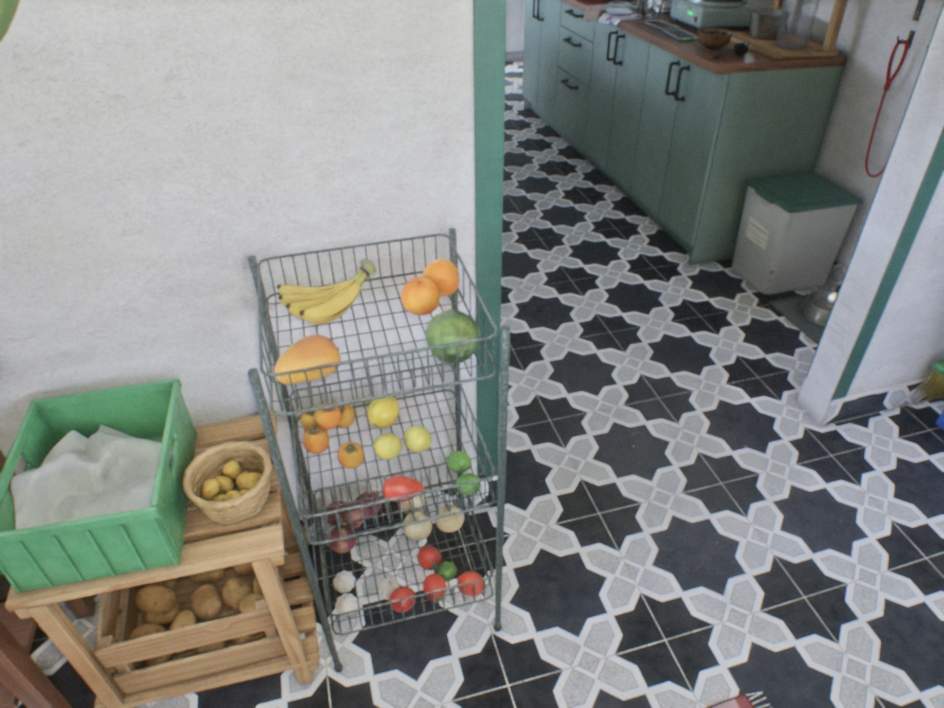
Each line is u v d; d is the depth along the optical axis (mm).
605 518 1901
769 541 1827
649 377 2401
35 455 1270
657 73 2978
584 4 3460
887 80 2390
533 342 2576
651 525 1878
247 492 1213
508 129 4510
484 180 1327
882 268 1830
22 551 1079
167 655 1432
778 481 2001
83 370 1344
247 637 1459
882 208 1793
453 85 1203
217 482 1274
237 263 1297
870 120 2550
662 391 2339
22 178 1095
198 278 1294
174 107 1097
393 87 1176
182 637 1327
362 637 1617
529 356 2506
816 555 1787
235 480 1337
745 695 1484
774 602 1677
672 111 2916
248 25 1054
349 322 1451
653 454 2098
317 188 1251
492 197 1355
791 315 2703
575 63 3811
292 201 1252
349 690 1512
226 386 1464
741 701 1473
